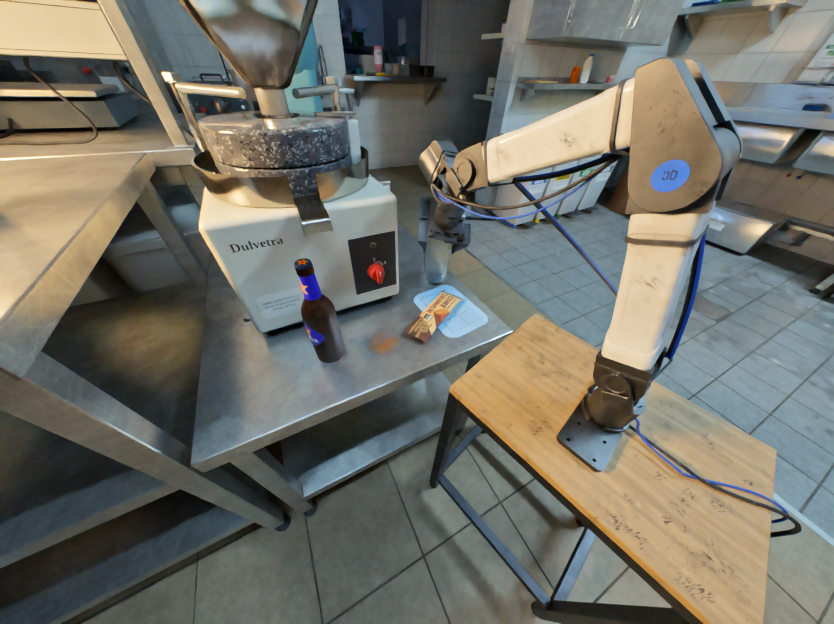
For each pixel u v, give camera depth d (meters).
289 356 0.559
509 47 1.907
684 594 0.305
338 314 0.657
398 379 0.528
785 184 2.195
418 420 0.917
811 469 1.011
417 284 0.756
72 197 0.435
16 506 0.421
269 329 0.572
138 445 0.366
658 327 0.316
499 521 0.865
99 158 0.597
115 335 0.679
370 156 3.598
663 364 1.352
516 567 0.690
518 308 1.637
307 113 0.523
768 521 0.357
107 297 0.898
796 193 2.162
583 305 1.675
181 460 0.434
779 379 1.305
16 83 0.793
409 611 0.718
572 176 2.391
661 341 0.328
